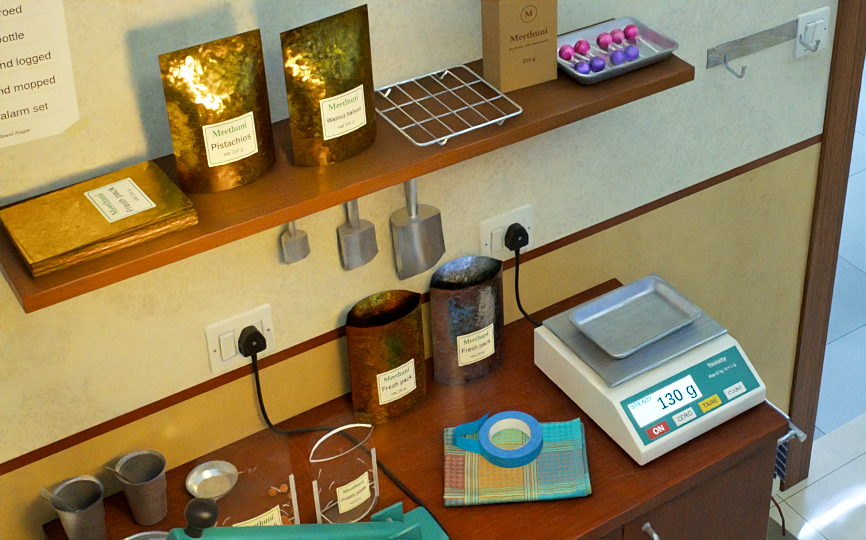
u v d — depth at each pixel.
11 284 1.677
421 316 2.260
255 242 2.087
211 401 2.170
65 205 1.769
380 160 1.925
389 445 2.229
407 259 2.267
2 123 1.760
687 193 2.664
